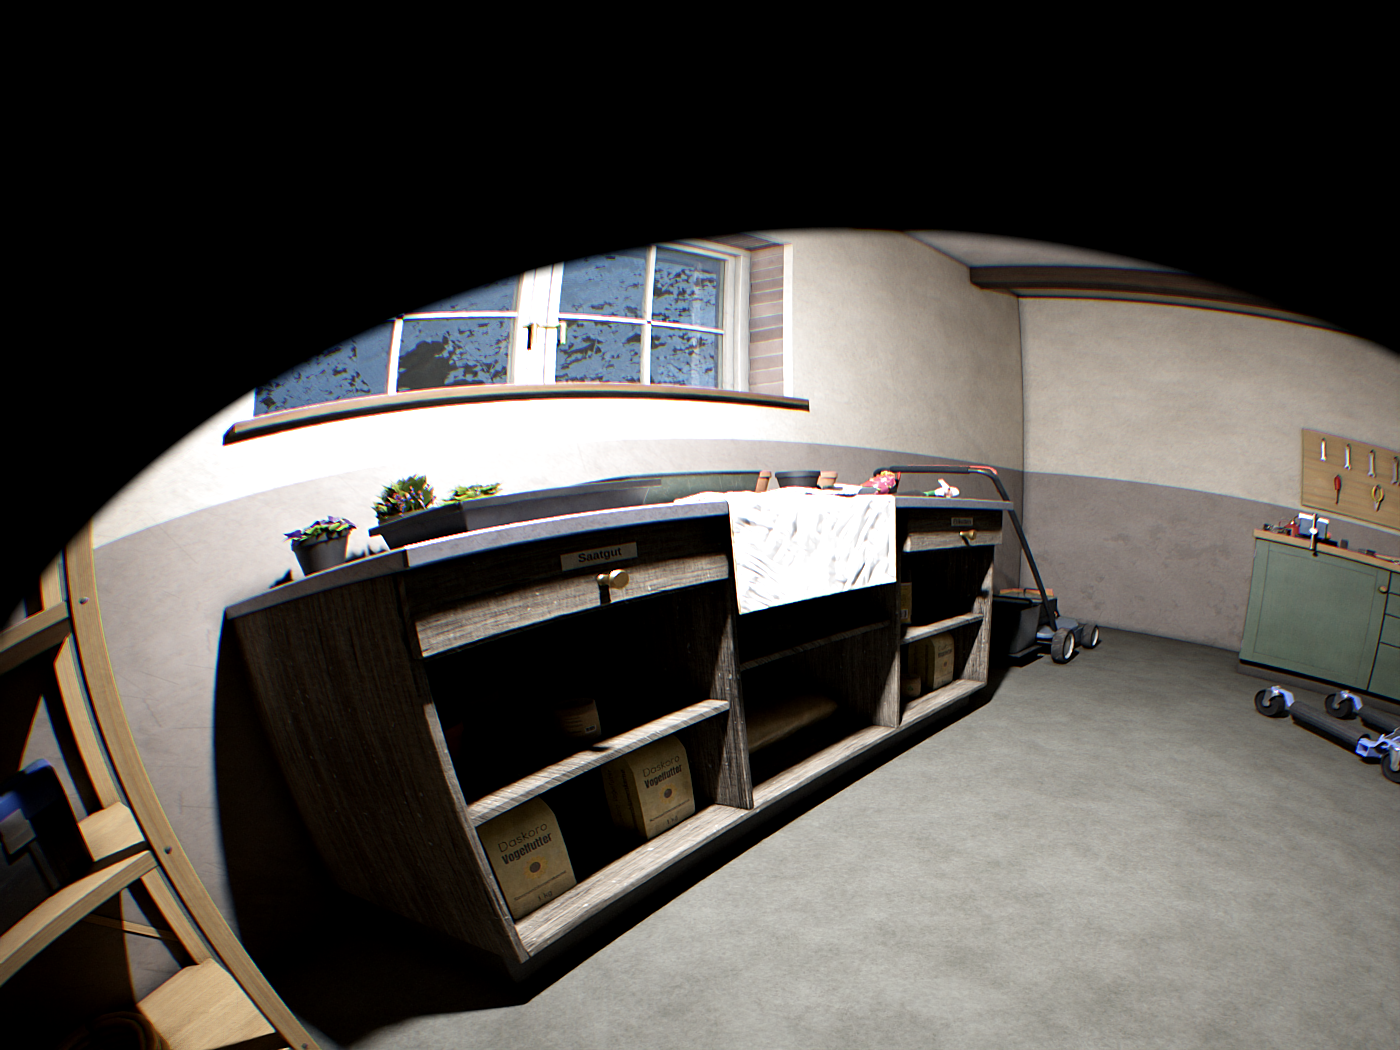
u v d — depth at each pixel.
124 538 0.477
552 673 1.351
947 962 1.203
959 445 2.360
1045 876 1.411
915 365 1.784
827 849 1.494
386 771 0.861
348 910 1.326
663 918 1.308
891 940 1.251
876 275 1.215
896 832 1.549
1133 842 1.524
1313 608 2.395
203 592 0.702
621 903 1.283
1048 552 3.320
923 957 1.214
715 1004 1.126
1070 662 2.785
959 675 2.145
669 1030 1.080
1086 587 3.398
